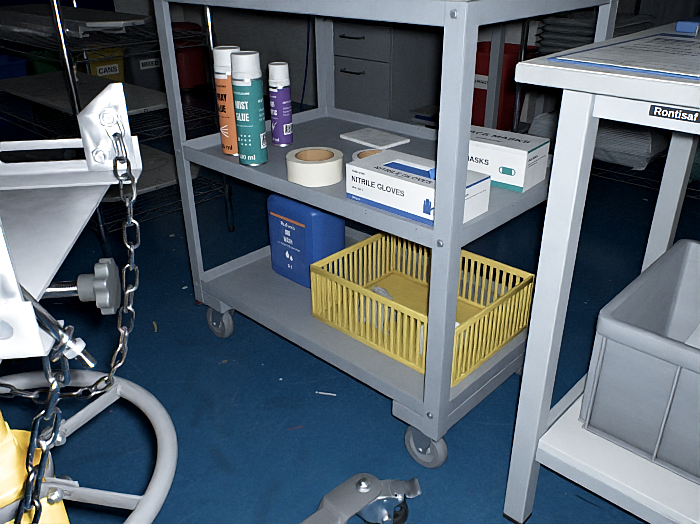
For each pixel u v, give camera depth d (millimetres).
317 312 1466
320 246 1549
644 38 962
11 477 578
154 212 2524
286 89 1469
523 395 1039
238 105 1335
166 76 1383
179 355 1646
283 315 1495
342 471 1279
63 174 637
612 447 1043
